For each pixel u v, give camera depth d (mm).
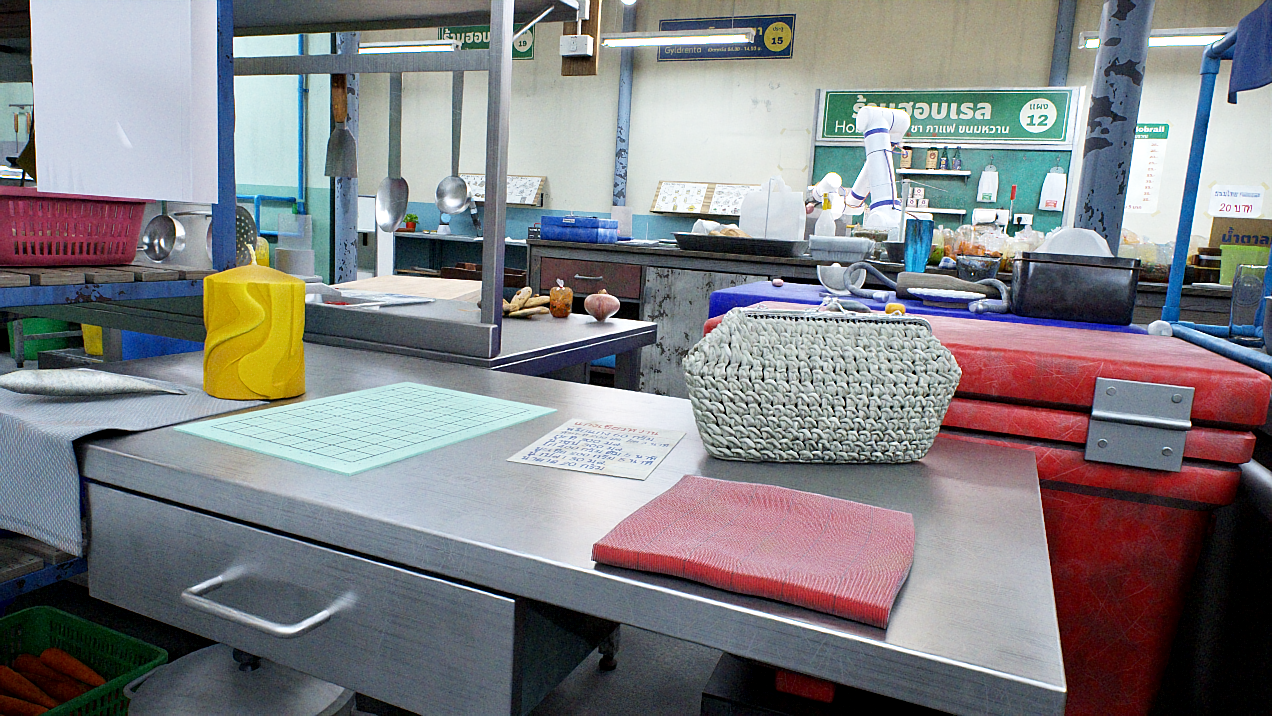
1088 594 935
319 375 1033
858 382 759
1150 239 5887
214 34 556
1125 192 2253
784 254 2823
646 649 1996
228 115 1288
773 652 462
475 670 553
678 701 1785
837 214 4815
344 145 1386
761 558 517
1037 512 669
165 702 981
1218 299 2299
